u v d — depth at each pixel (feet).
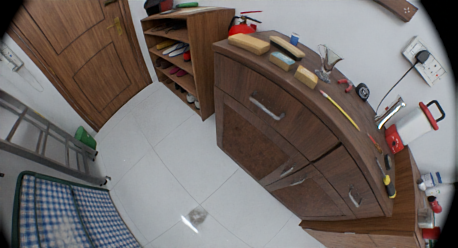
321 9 0.660
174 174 3.192
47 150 0.889
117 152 3.383
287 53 1.076
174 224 2.594
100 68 2.418
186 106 4.139
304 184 1.530
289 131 1.211
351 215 0.852
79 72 1.724
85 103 2.582
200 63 2.274
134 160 3.304
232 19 1.630
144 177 3.104
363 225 0.596
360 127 0.718
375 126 0.731
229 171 3.258
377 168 0.511
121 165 3.201
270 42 1.180
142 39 2.982
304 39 1.325
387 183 0.366
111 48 2.281
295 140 1.215
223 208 2.842
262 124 1.483
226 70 1.302
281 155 1.594
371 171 0.513
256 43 0.984
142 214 2.618
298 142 1.196
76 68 1.532
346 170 0.789
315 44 1.238
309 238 2.220
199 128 3.785
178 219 2.667
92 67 2.100
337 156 0.838
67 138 1.685
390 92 0.475
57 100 1.322
